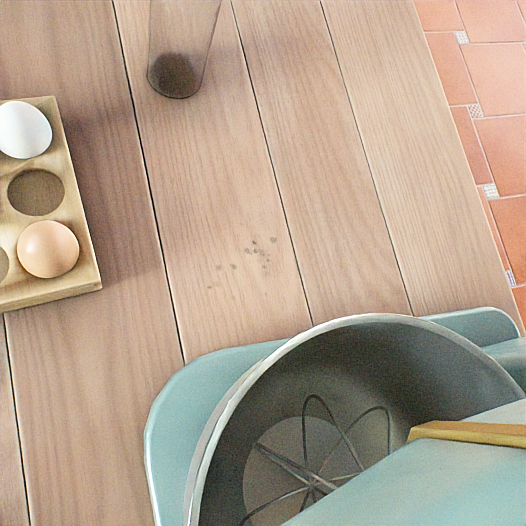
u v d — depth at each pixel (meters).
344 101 0.531
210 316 0.431
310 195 0.489
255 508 0.355
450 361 0.301
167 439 0.362
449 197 0.535
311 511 0.136
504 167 1.801
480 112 1.839
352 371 0.365
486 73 1.900
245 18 0.524
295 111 0.510
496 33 1.973
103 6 0.481
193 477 0.248
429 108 0.560
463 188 0.544
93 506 0.370
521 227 1.749
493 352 0.391
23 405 0.374
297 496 0.365
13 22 0.452
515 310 0.520
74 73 0.455
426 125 0.553
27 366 0.382
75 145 0.438
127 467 0.383
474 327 0.459
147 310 0.418
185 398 0.373
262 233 0.465
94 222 0.425
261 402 0.359
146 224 0.437
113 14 0.482
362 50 0.556
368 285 0.481
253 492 0.357
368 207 0.504
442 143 0.552
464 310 0.466
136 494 0.380
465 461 0.124
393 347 0.323
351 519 0.120
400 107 0.549
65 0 0.472
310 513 0.135
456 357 0.293
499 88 1.898
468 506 0.106
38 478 0.365
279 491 0.362
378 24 0.572
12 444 0.366
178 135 0.467
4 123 0.366
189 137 0.470
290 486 0.365
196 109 0.480
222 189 0.465
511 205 1.763
